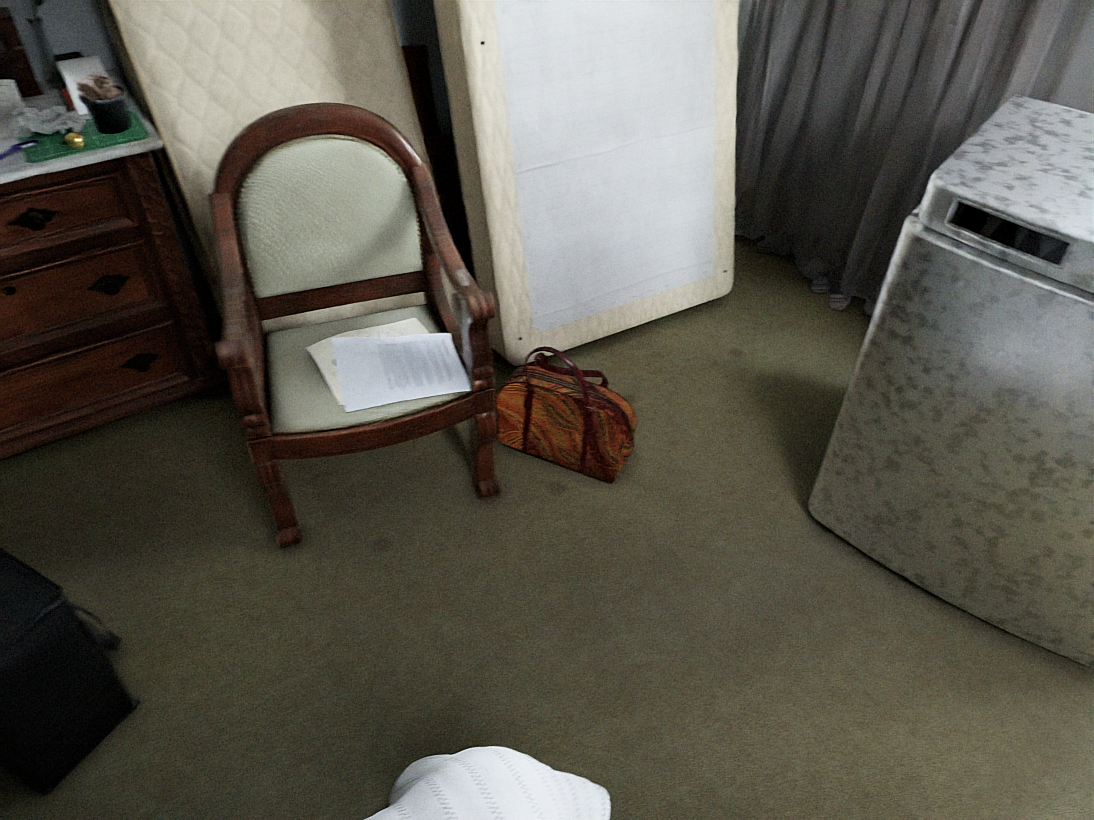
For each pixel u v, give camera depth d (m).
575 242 2.513
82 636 1.604
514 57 2.186
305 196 1.969
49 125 2.010
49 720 1.591
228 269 1.881
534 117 2.284
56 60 2.127
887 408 1.835
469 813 1.106
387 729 1.775
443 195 2.894
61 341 2.201
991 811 1.668
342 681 1.855
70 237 2.045
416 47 2.733
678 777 1.709
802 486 2.304
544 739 1.763
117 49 2.140
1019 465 1.680
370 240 2.075
